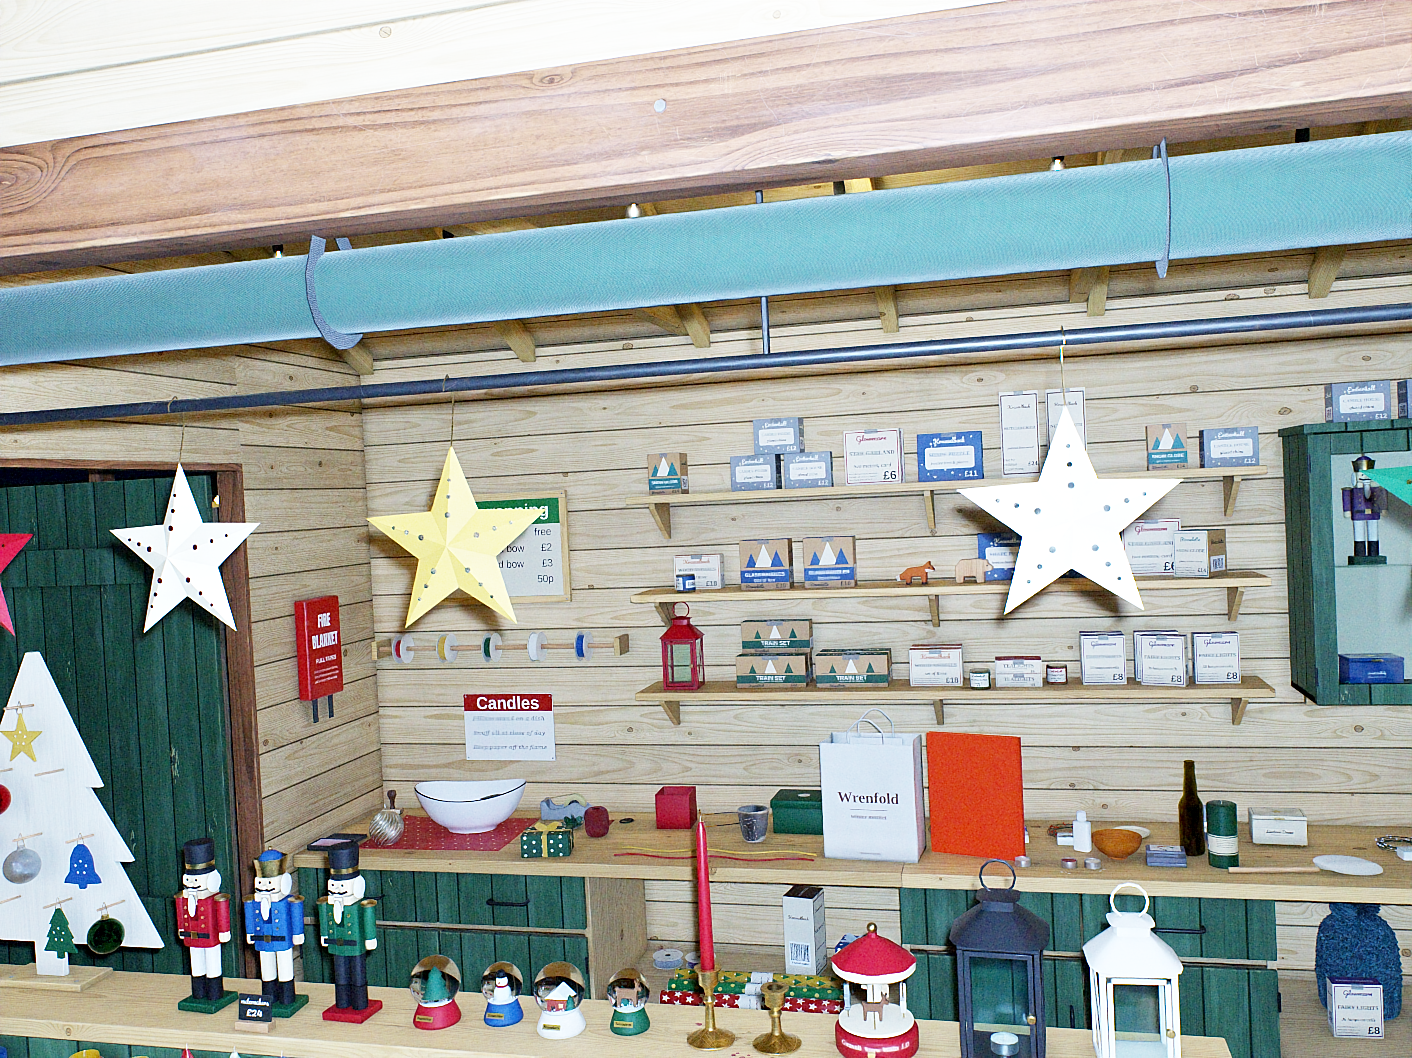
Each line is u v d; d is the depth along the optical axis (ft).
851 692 10.656
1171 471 9.926
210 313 4.318
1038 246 3.630
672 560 11.771
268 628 10.815
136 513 10.647
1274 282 10.438
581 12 3.790
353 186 3.944
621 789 11.990
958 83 3.456
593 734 12.043
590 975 10.456
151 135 4.127
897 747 9.894
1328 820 10.392
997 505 3.935
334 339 4.309
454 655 12.189
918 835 9.970
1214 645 10.162
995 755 9.853
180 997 6.681
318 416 11.745
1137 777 10.769
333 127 3.954
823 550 10.918
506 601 4.430
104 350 4.549
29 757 6.843
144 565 10.573
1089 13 3.361
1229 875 9.208
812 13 3.610
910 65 3.487
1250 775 10.535
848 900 11.462
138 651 10.698
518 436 12.124
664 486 11.225
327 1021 6.269
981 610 11.054
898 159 3.599
